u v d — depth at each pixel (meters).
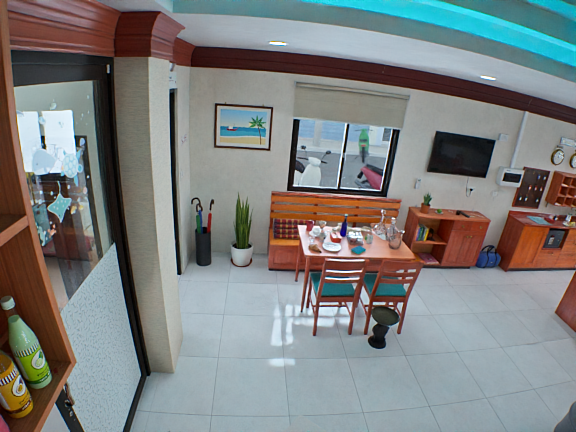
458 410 2.450
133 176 1.897
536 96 3.758
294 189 4.299
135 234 2.057
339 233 3.721
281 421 2.317
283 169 4.153
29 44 0.896
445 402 2.530
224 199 4.257
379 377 2.776
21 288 0.763
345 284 3.301
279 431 2.236
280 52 3.488
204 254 4.126
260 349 2.990
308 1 1.564
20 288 0.762
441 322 3.532
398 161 4.223
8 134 0.600
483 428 2.274
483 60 1.929
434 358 3.014
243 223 4.094
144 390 2.418
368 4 1.700
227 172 4.110
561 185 4.326
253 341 3.077
